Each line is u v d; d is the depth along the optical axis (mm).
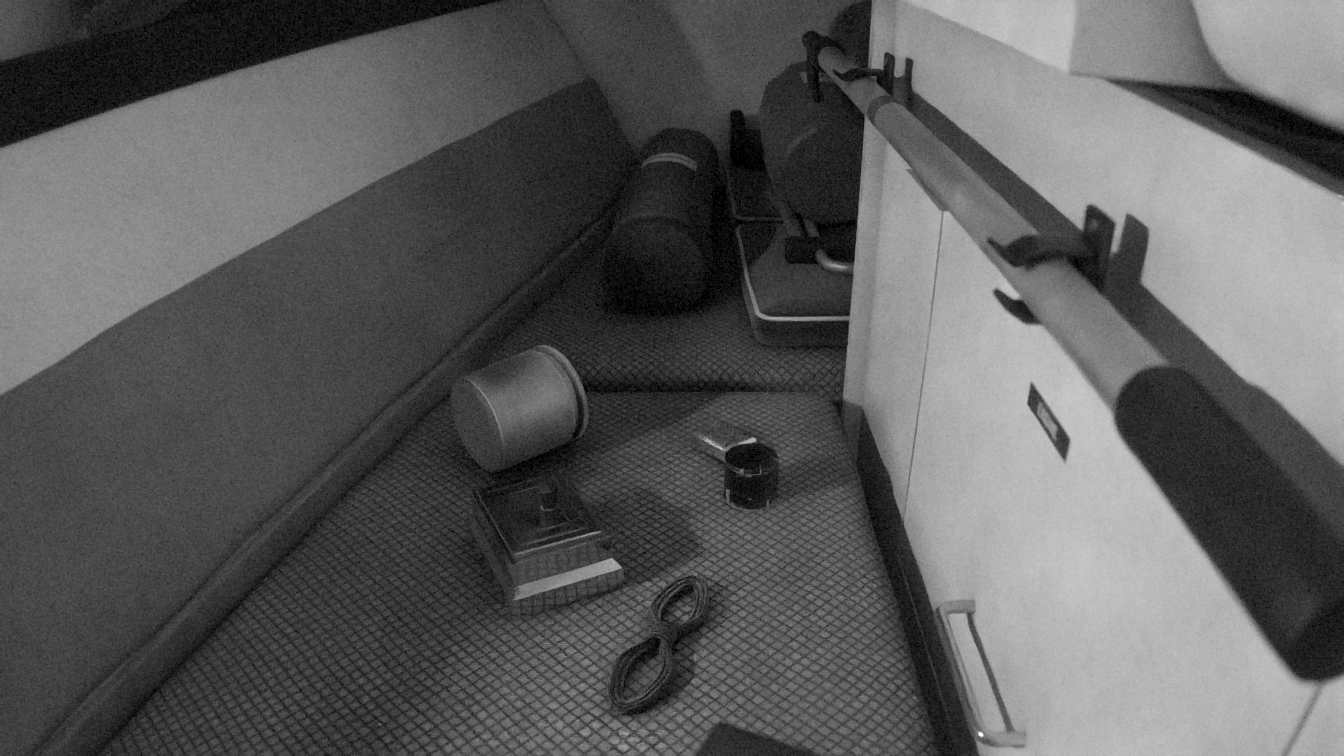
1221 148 350
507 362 913
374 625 724
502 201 1343
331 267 1000
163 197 835
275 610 737
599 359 1155
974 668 678
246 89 970
